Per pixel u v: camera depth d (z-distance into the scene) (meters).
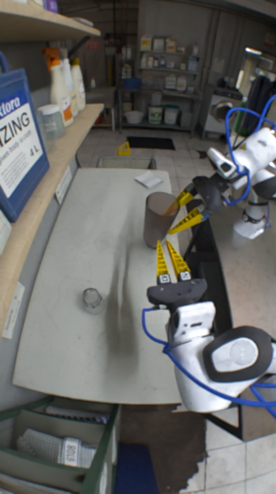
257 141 0.362
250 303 0.795
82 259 0.757
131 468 0.561
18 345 0.545
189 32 2.123
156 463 0.792
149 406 1.047
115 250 0.788
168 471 0.751
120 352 0.556
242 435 0.463
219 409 0.213
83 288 0.683
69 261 0.748
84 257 0.762
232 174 0.407
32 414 0.441
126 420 0.982
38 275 0.703
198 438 0.893
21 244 0.289
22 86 0.247
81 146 3.066
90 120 0.632
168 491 0.652
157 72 2.818
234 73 2.633
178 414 1.010
